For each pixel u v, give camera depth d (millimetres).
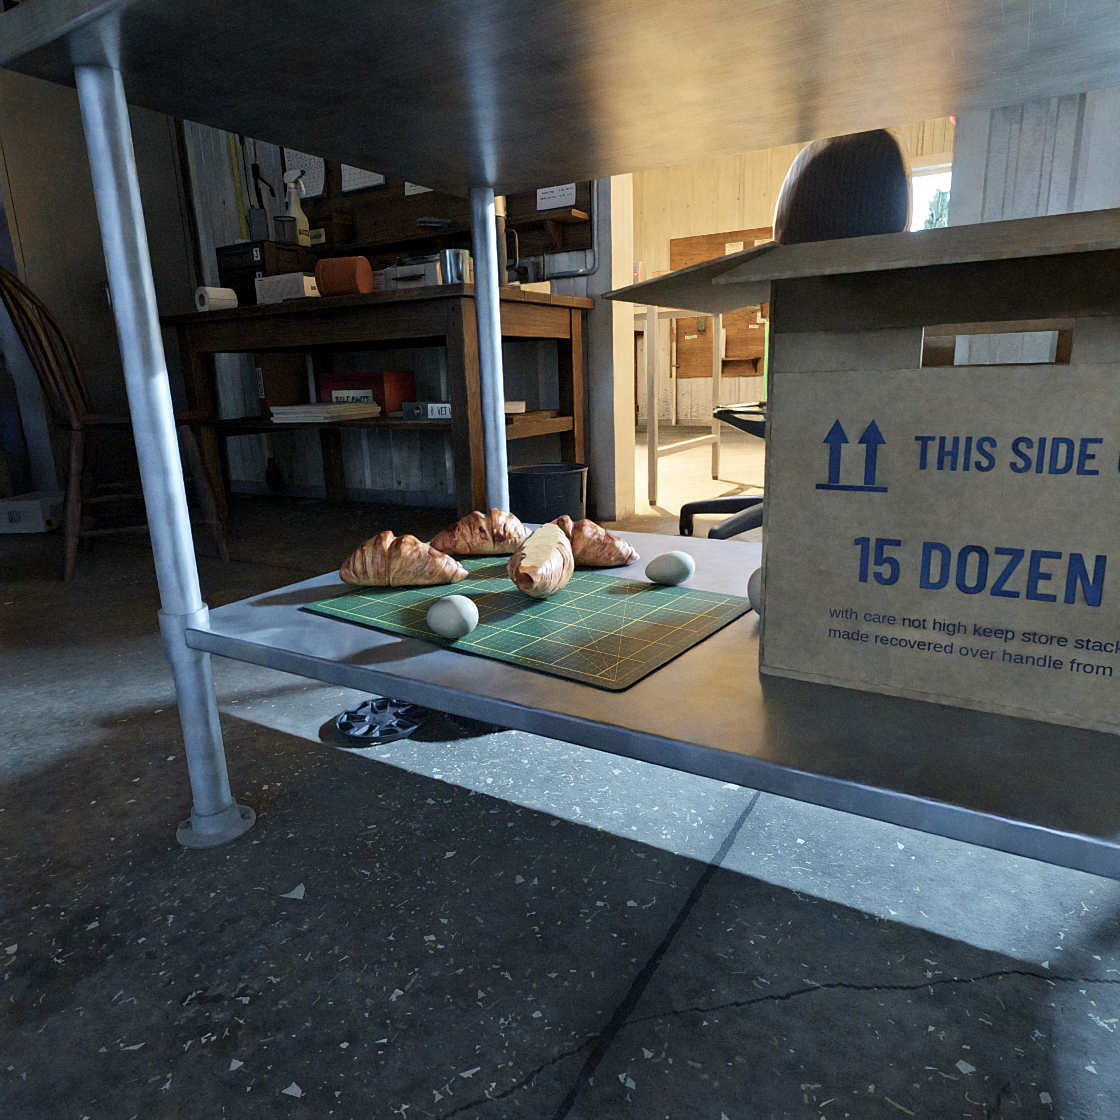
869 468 580
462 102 847
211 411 2715
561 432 2615
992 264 512
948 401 543
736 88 832
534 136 977
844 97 872
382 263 2987
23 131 2887
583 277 2604
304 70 745
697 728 566
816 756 520
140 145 3264
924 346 813
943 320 534
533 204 2599
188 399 2686
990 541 549
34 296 2259
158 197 3351
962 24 692
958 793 470
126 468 3343
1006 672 563
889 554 586
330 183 3032
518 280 2602
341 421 2362
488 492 1352
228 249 2722
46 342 2000
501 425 1325
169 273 3426
